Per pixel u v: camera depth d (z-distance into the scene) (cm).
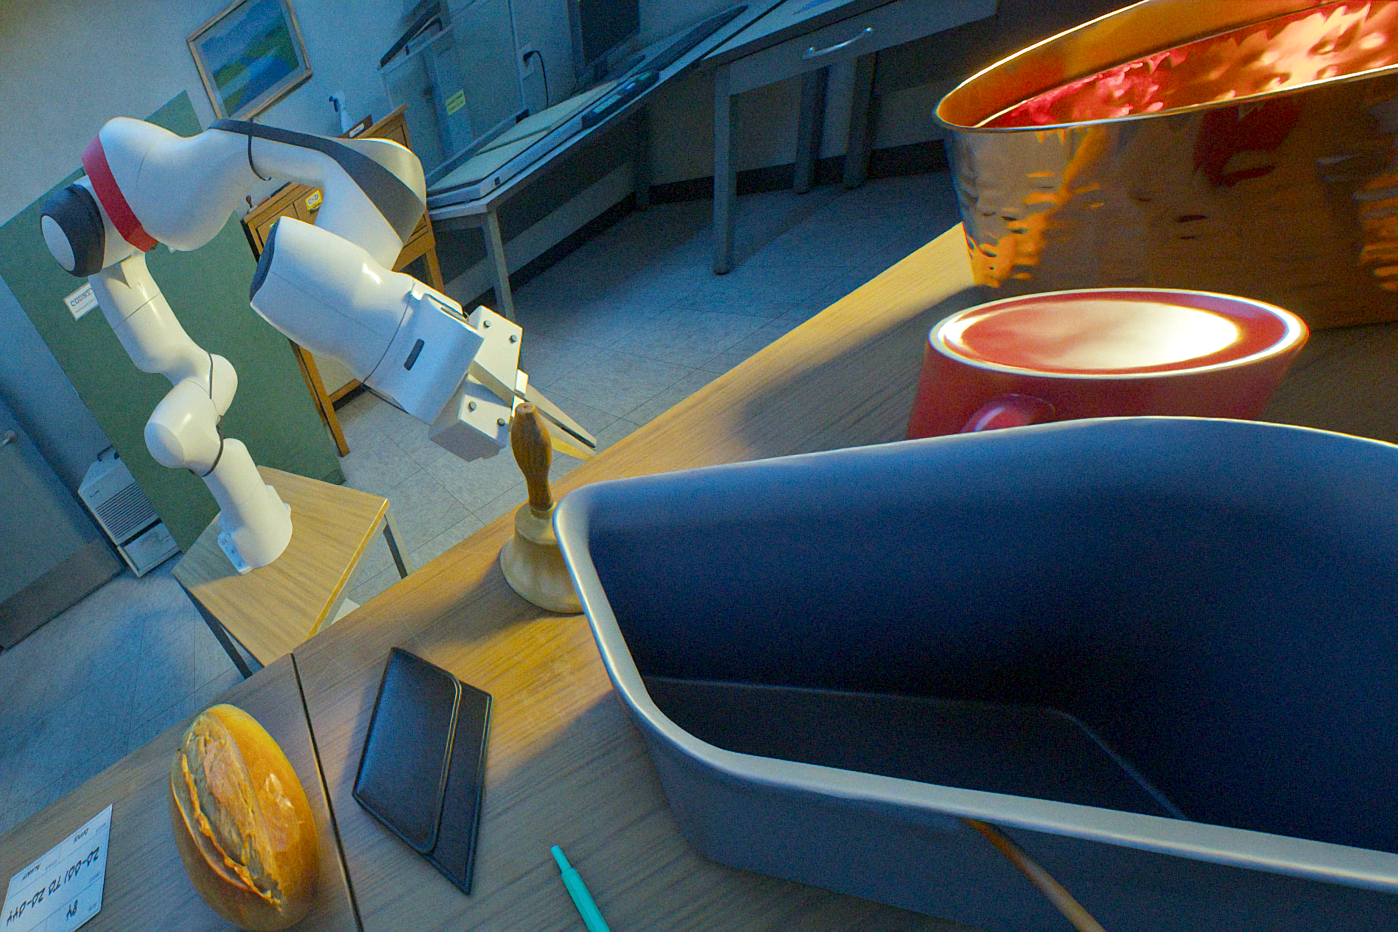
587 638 28.7
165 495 166.0
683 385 125.5
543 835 22.9
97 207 49.3
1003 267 28.4
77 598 227.4
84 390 146.9
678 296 155.8
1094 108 28.6
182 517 170.6
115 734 142.2
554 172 204.6
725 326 133.6
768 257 146.2
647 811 21.6
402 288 28.8
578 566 20.1
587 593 19.0
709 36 145.3
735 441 33.3
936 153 133.5
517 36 187.7
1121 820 9.7
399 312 28.2
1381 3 22.4
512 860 22.9
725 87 129.0
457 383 24.4
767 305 131.0
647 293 166.8
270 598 71.9
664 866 20.1
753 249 153.2
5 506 202.8
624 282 180.6
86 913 32.7
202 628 158.8
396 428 190.1
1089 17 70.2
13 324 193.0
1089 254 24.8
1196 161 20.8
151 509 198.8
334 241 29.5
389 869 25.3
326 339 30.3
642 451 37.0
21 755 159.7
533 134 152.5
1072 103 29.0
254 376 155.5
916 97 132.6
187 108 124.1
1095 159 22.9
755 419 33.8
